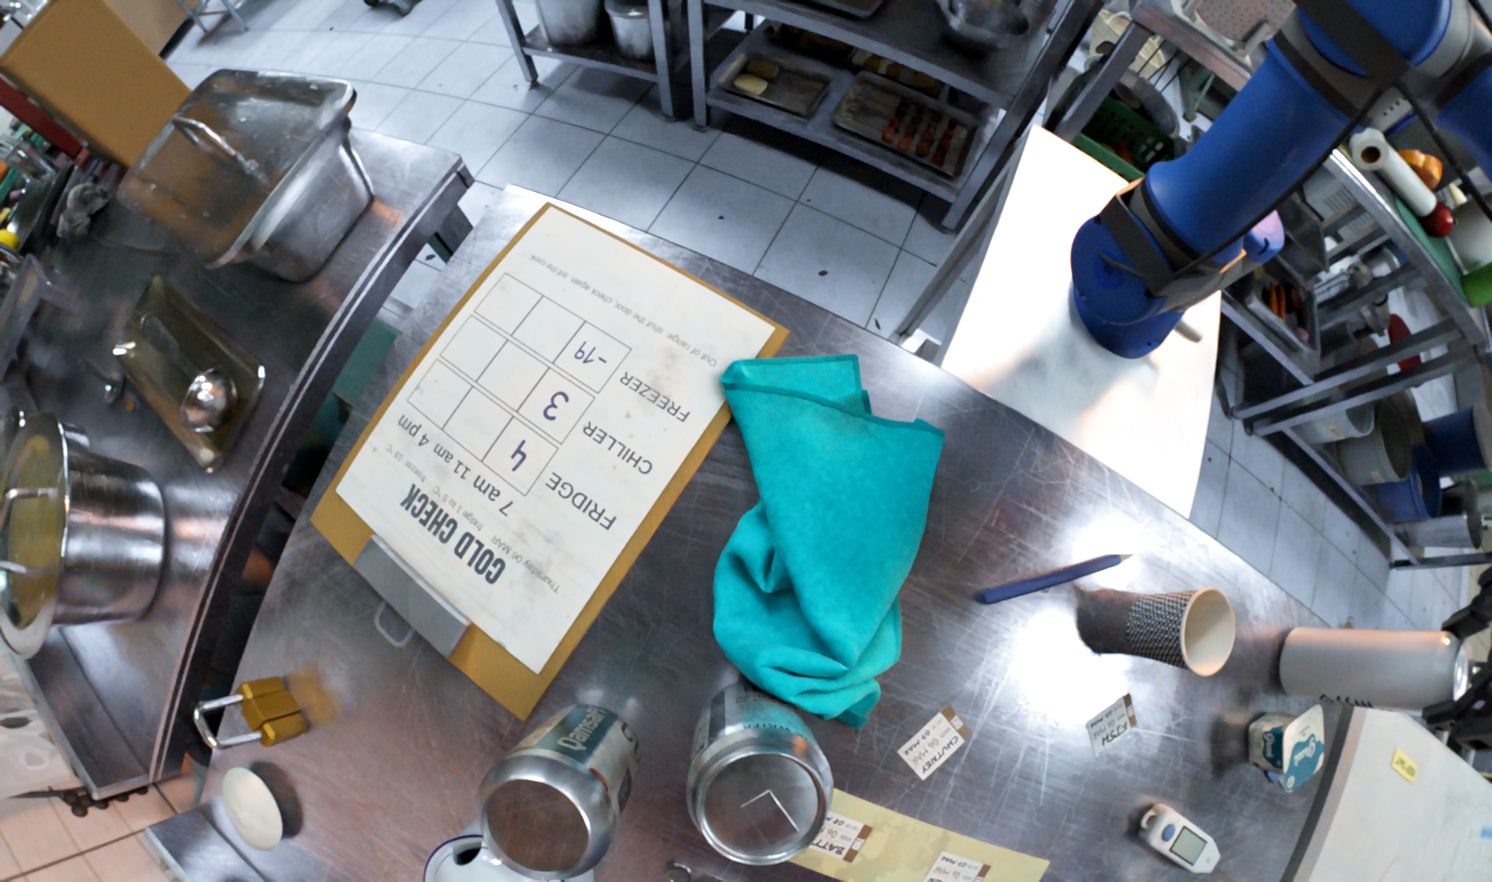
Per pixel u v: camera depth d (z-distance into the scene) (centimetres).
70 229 35.2
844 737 28.6
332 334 33.7
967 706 28.8
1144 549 30.7
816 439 31.3
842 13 89.4
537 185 138.4
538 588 30.3
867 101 125.3
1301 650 25.5
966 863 26.0
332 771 27.7
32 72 17.3
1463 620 12.6
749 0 91.9
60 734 19.6
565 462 32.1
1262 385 123.0
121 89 28.1
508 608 30.0
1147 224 25.7
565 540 31.0
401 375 34.2
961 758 28.0
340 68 161.3
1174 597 26.0
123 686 26.3
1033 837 26.3
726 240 132.4
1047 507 31.5
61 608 19.0
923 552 31.1
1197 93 158.4
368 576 29.6
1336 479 101.6
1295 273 85.8
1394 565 102.8
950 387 33.5
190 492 30.3
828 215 134.4
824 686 25.6
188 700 28.6
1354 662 20.0
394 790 27.6
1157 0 49.3
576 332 34.0
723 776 18.3
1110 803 26.5
